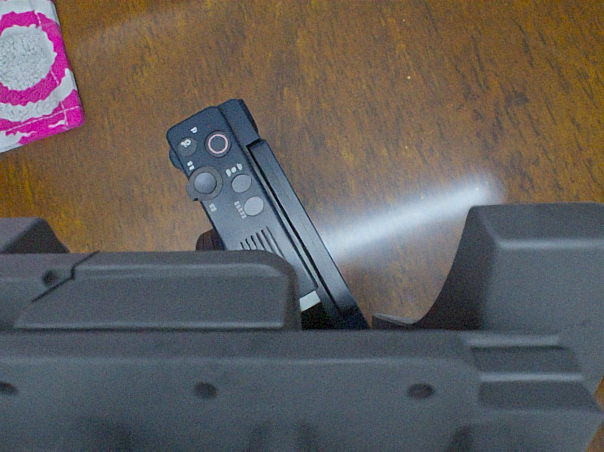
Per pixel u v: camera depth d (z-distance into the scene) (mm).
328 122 205
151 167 207
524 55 204
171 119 209
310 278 139
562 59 203
